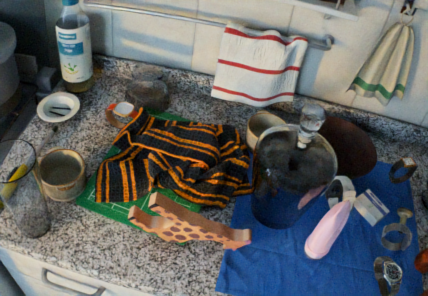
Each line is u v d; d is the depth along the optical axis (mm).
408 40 722
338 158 842
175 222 609
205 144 776
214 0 783
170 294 599
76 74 854
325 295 617
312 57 834
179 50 890
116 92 914
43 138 788
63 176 719
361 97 880
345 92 880
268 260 656
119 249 638
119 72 943
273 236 691
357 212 747
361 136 844
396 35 720
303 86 894
